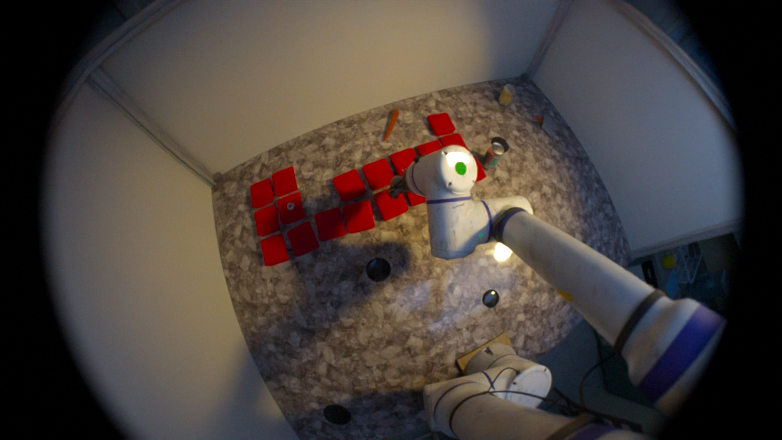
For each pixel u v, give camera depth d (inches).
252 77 24.11
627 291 6.17
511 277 32.01
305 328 29.29
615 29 18.71
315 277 31.76
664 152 19.96
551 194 36.59
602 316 6.94
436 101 42.29
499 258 32.98
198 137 26.72
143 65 12.04
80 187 7.62
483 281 31.89
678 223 19.54
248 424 16.15
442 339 29.21
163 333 13.13
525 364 18.82
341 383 26.70
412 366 27.87
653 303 4.63
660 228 23.96
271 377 26.15
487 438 6.94
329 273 32.02
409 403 25.76
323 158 37.81
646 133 22.67
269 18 17.82
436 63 36.02
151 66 12.91
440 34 29.89
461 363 27.41
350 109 39.16
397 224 34.48
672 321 3.35
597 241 33.71
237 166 37.37
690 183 16.04
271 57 23.00
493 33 31.83
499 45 35.18
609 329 6.28
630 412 26.98
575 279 9.49
